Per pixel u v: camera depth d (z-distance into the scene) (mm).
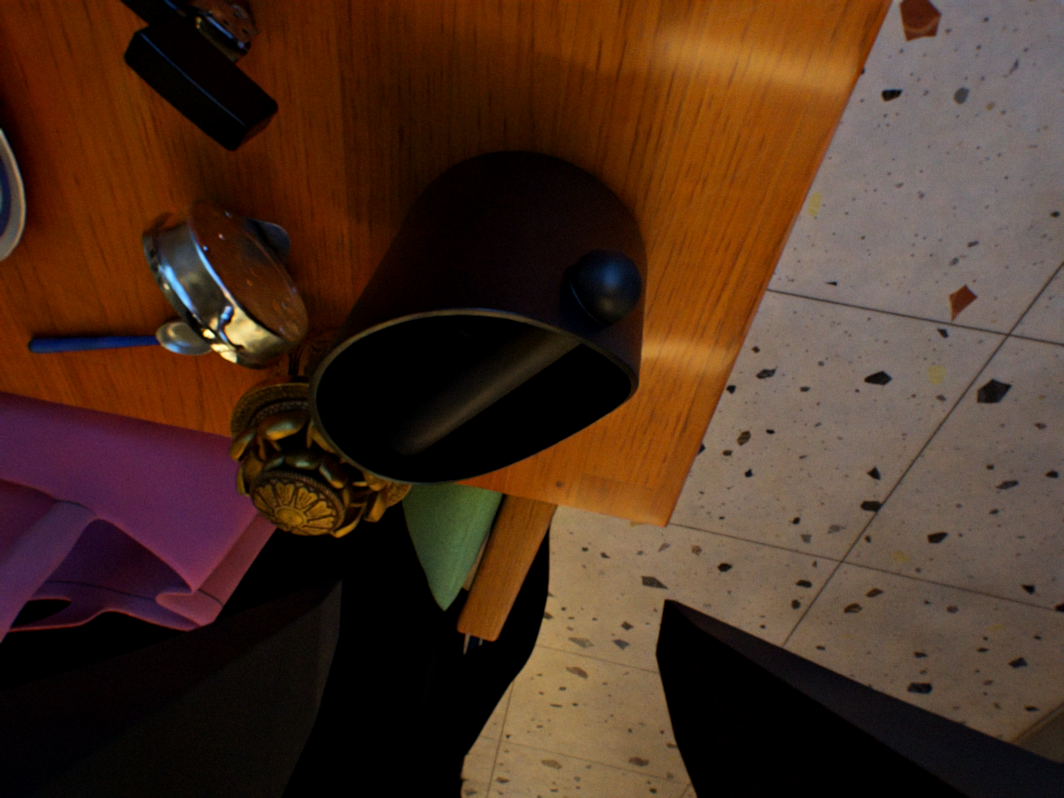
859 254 1122
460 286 226
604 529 1644
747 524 1558
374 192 326
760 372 1292
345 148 315
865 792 70
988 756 68
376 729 762
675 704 111
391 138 308
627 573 1738
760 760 88
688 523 1586
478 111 295
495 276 231
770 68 270
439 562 650
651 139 292
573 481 431
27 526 623
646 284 314
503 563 656
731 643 97
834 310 1190
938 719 77
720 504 1531
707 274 327
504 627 921
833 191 1065
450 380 274
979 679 1781
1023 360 1202
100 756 56
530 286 231
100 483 518
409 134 306
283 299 334
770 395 1323
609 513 445
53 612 767
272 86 303
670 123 287
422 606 808
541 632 1966
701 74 274
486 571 668
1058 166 1006
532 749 2431
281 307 328
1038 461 1331
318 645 101
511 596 688
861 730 71
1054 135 982
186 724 68
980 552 1503
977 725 1908
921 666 1786
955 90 962
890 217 1079
